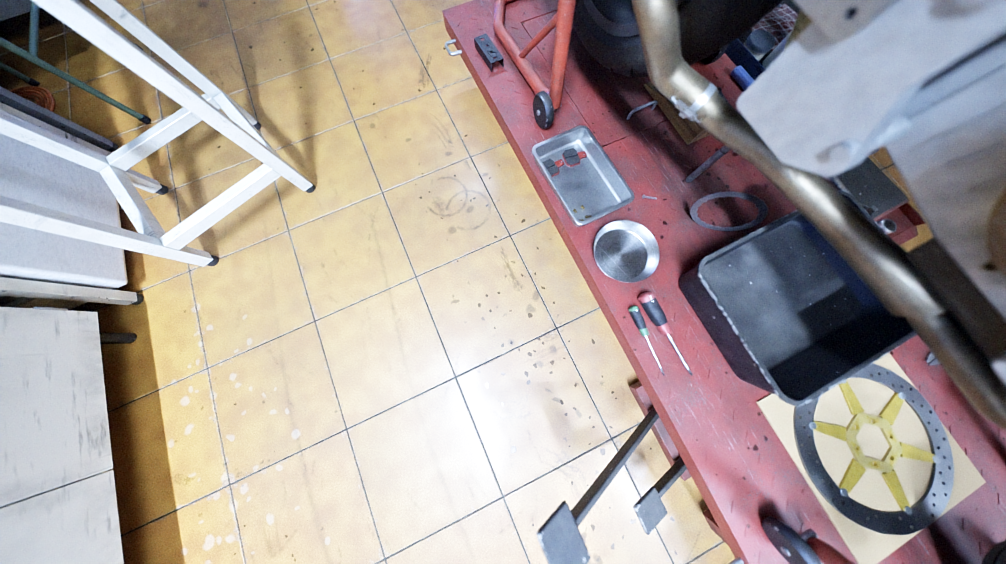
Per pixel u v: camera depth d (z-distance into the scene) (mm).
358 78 936
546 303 742
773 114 293
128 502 639
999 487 455
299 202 824
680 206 589
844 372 417
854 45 221
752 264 552
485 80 677
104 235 554
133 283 769
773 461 471
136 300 740
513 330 726
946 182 242
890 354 511
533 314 735
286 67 951
